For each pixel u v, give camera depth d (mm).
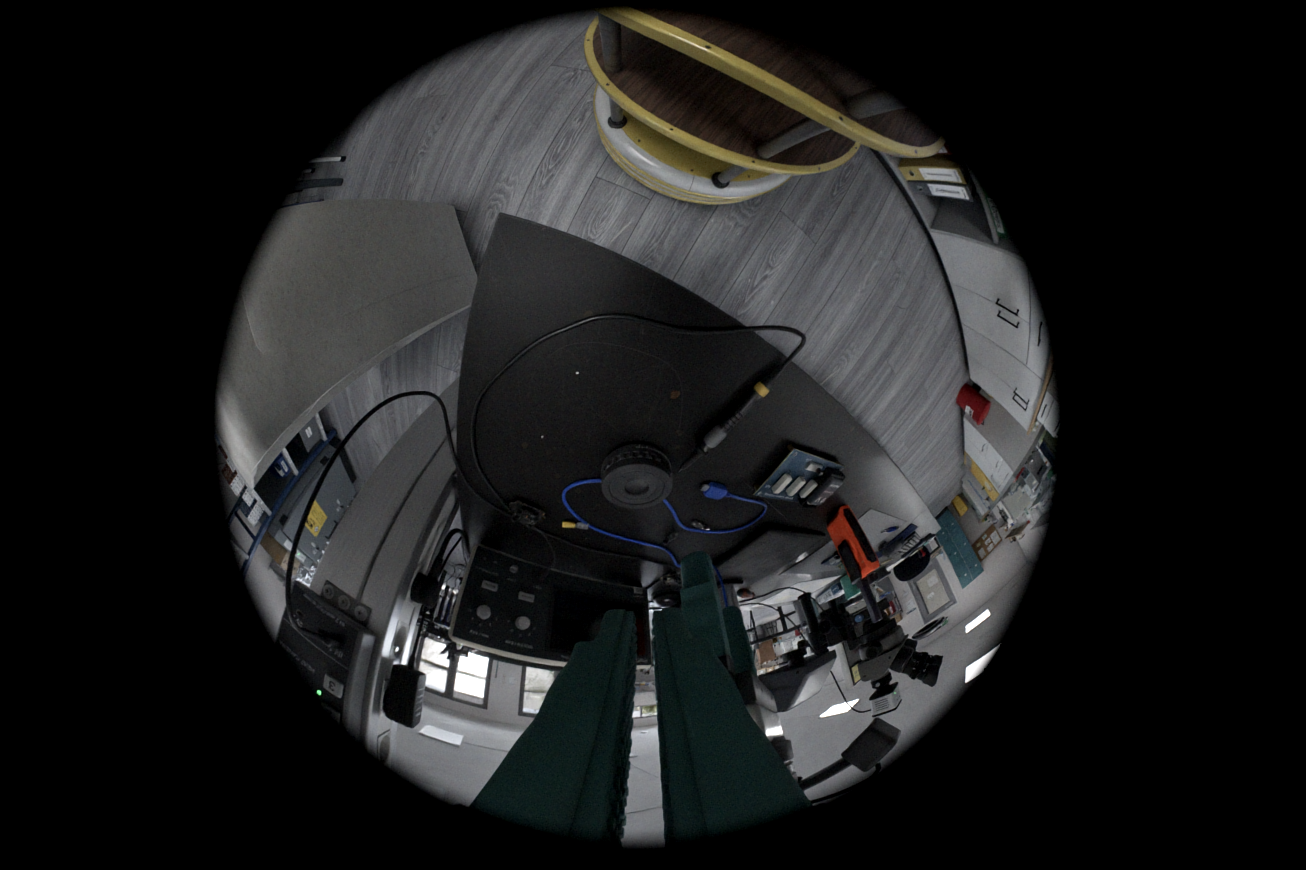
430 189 461
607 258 134
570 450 223
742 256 714
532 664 268
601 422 206
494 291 139
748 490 270
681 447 226
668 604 453
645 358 175
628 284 144
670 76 148
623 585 398
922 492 1949
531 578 320
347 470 1232
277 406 115
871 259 645
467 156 420
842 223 581
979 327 495
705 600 144
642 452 207
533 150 461
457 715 2121
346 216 164
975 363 709
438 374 921
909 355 898
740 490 269
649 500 226
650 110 201
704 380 187
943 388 1019
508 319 152
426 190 458
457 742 1088
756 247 691
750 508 293
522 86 270
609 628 67
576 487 254
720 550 360
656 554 354
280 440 242
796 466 234
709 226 657
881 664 208
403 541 177
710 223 650
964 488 2114
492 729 2069
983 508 1476
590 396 192
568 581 350
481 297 140
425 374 913
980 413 805
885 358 922
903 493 339
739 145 235
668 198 602
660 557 361
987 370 600
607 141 381
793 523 331
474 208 555
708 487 253
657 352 173
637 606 374
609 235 675
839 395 1061
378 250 278
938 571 2479
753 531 331
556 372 178
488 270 130
